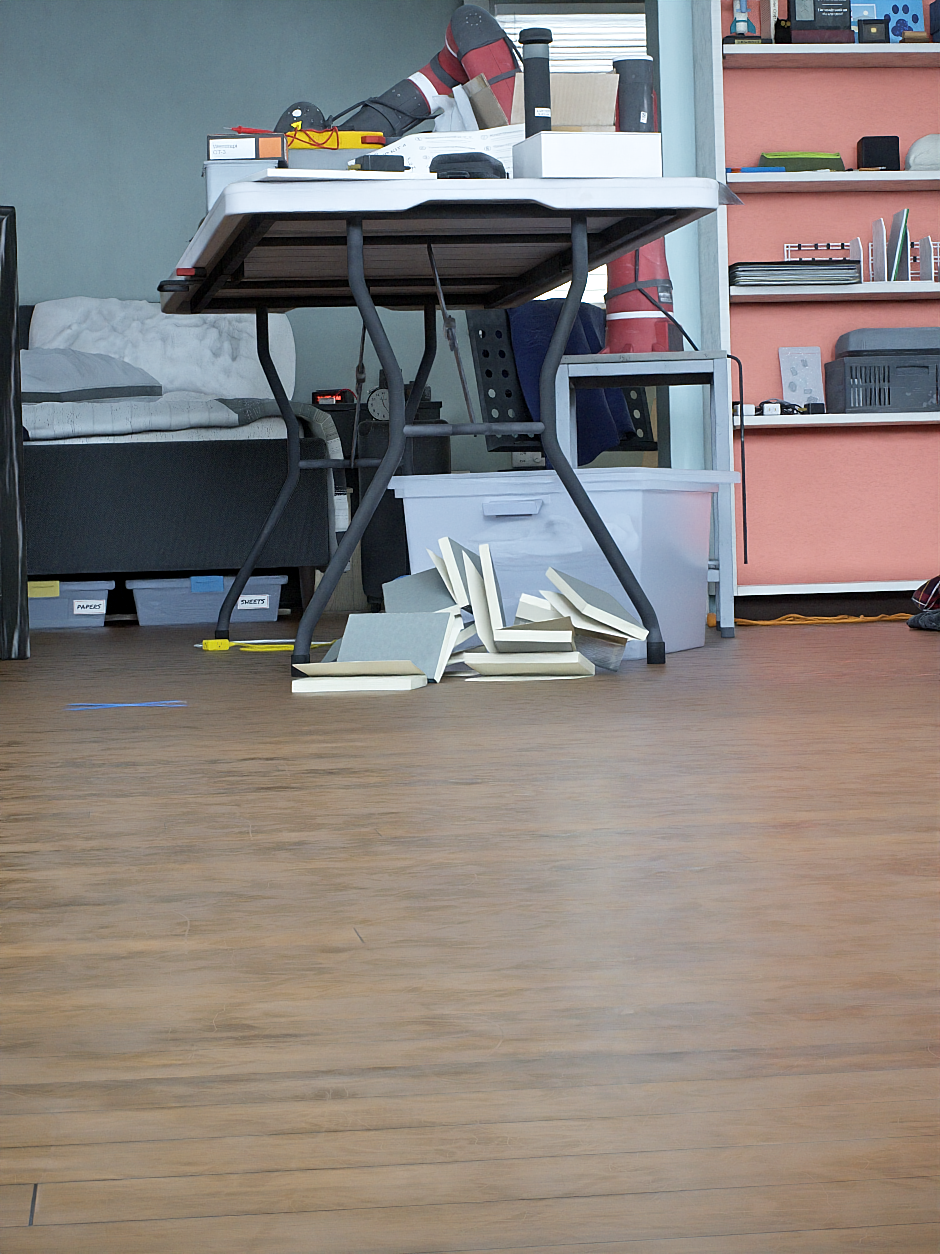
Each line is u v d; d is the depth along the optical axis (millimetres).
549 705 3448
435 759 2622
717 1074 1035
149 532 7867
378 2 10108
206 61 10044
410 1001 1224
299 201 4307
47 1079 1063
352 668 3991
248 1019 1188
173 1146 936
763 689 3669
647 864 1717
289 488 6005
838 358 6595
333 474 7966
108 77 10006
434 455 8595
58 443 7899
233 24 10051
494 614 4194
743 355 6653
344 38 10097
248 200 4303
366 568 8616
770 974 1269
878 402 6482
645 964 1311
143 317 9775
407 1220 823
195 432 7942
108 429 7868
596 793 2216
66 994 1270
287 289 5873
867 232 6680
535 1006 1201
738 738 2780
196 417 7891
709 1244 785
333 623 7653
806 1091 998
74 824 2083
